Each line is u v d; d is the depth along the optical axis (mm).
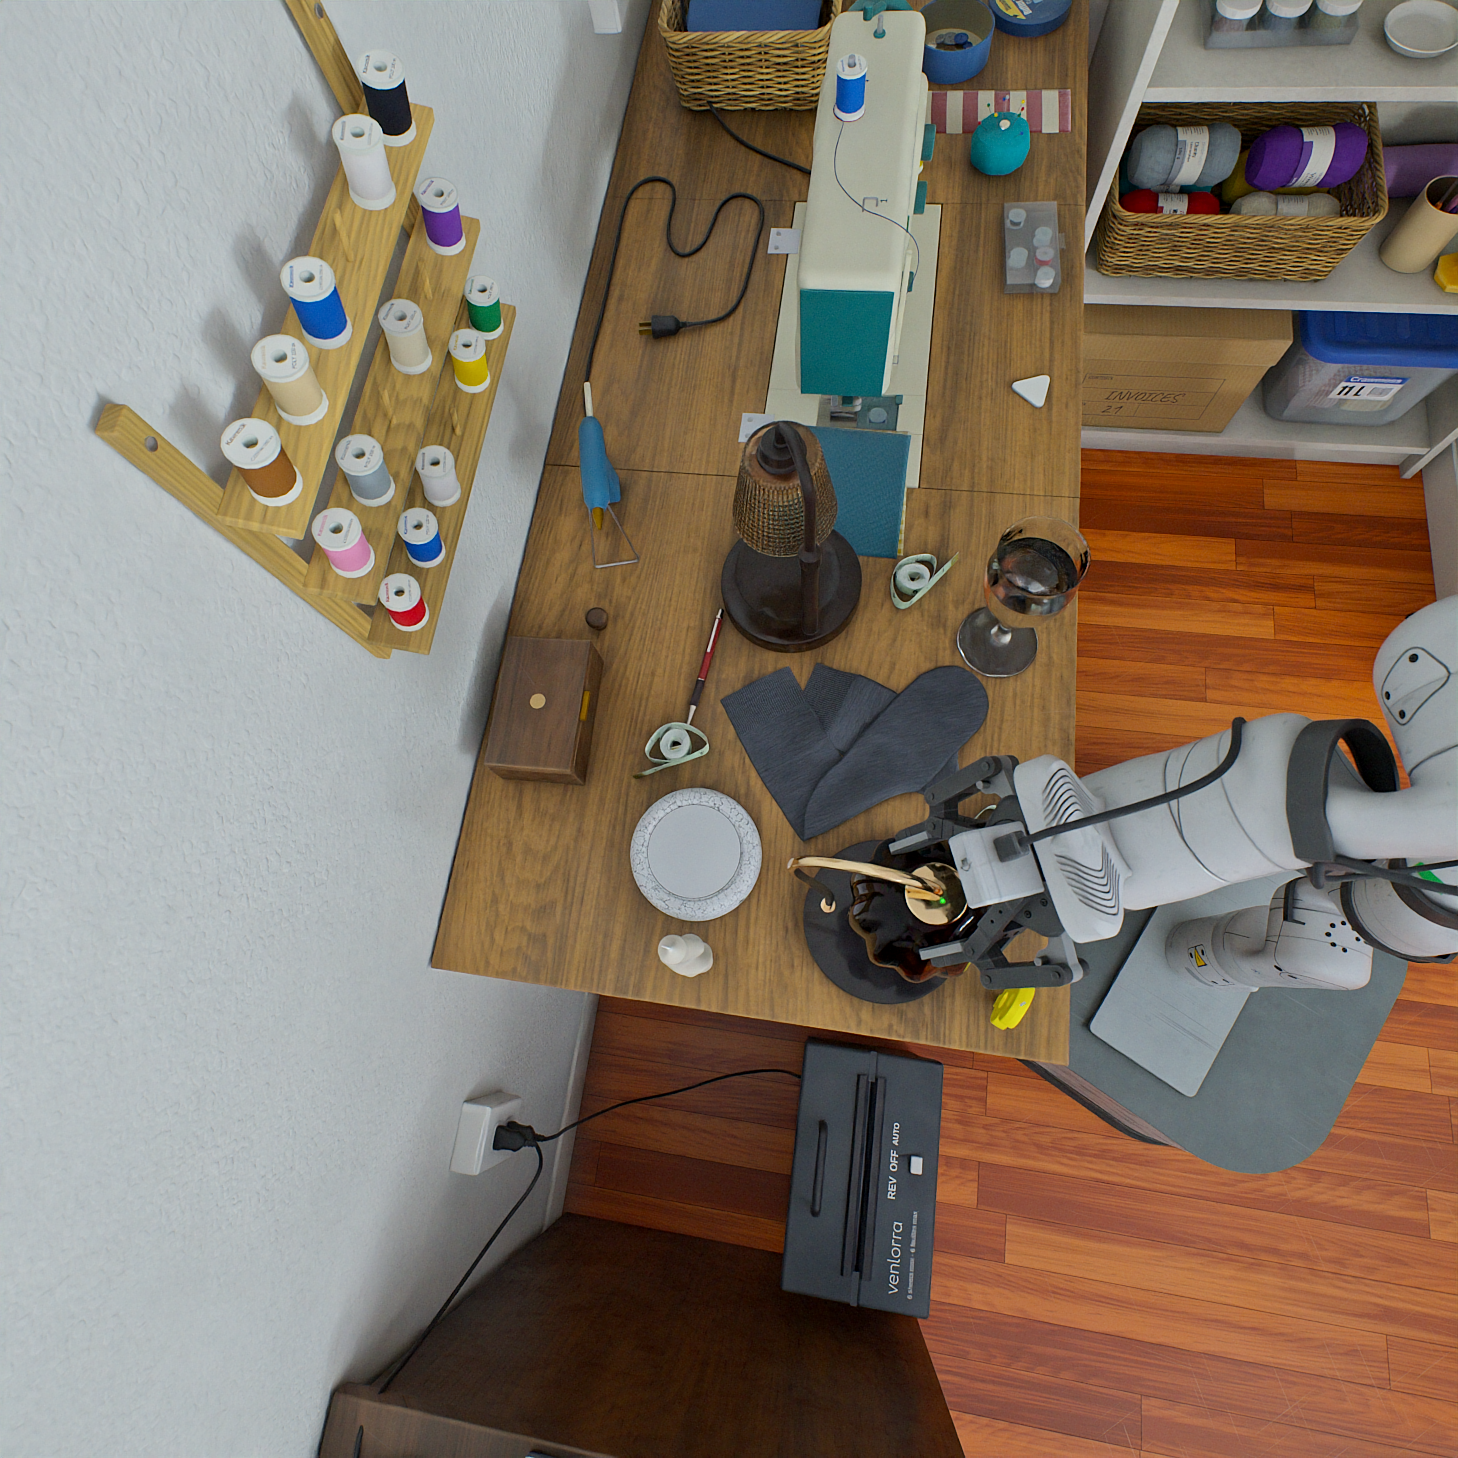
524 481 971
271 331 540
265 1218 630
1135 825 416
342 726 663
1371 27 1061
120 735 457
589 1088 1498
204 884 532
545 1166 1343
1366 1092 1371
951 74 1119
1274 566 1654
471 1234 1053
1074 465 943
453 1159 963
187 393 478
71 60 392
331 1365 748
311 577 570
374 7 609
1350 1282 1298
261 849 582
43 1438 455
